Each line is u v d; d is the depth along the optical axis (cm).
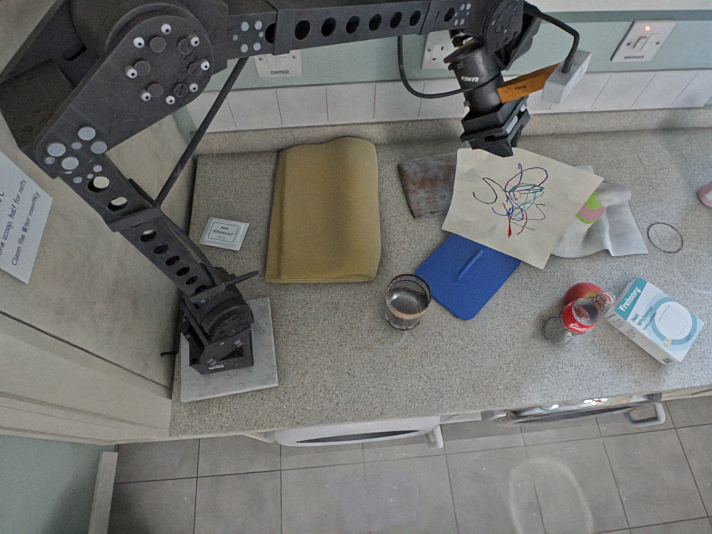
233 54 30.3
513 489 143.5
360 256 76.9
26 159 42.1
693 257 82.5
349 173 85.3
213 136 88.7
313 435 93.5
